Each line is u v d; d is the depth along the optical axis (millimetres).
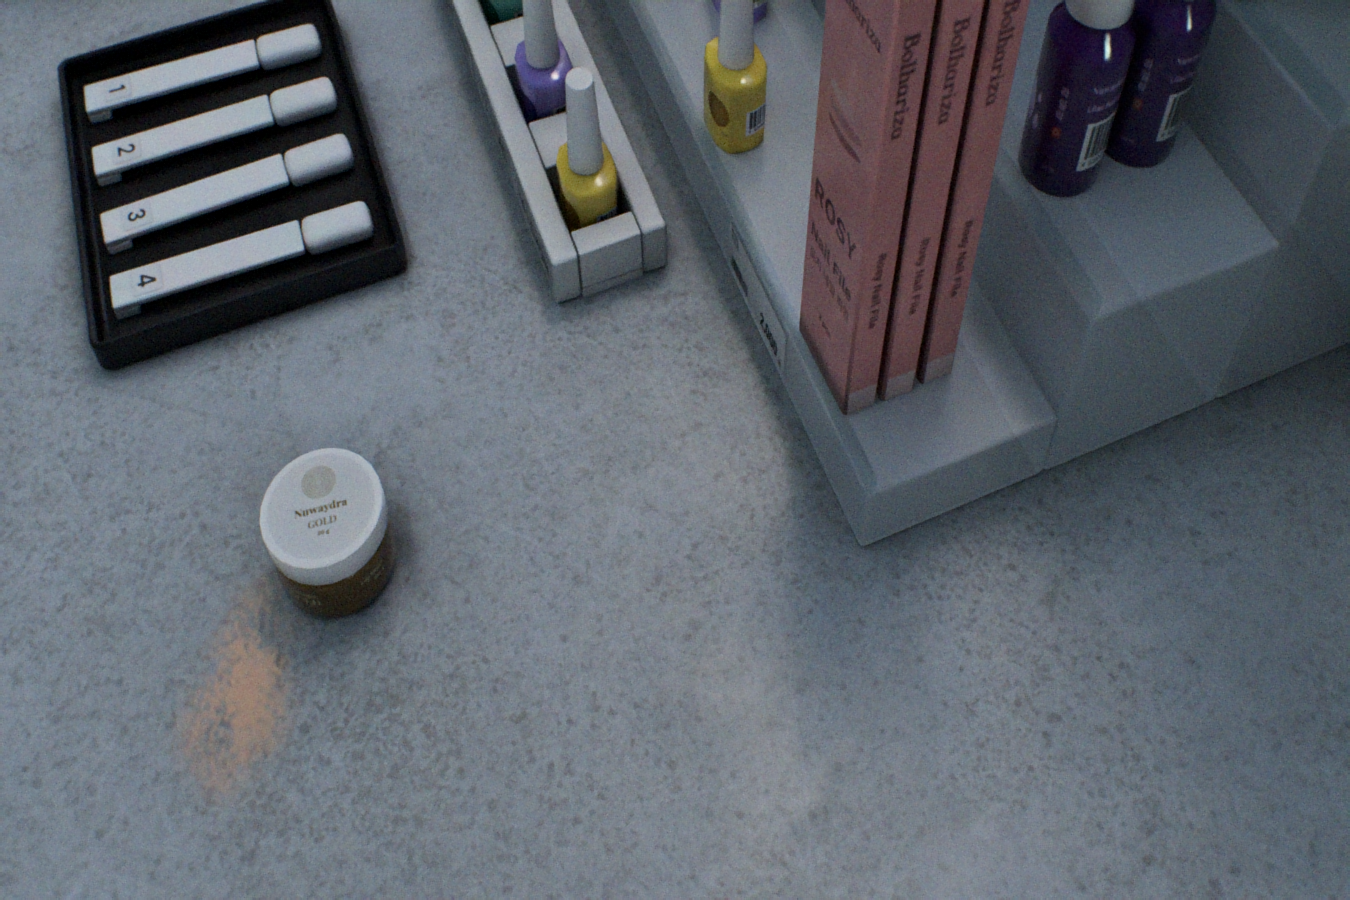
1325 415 515
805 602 473
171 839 429
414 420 516
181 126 588
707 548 485
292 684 458
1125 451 506
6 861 426
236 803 435
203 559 484
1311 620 468
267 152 589
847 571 479
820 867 423
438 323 542
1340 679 456
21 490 501
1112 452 506
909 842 427
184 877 423
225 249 549
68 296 551
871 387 472
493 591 476
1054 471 502
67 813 434
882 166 395
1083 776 438
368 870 423
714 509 494
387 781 439
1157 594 474
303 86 598
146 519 493
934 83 380
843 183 420
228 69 608
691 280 554
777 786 437
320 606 463
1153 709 451
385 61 627
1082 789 436
